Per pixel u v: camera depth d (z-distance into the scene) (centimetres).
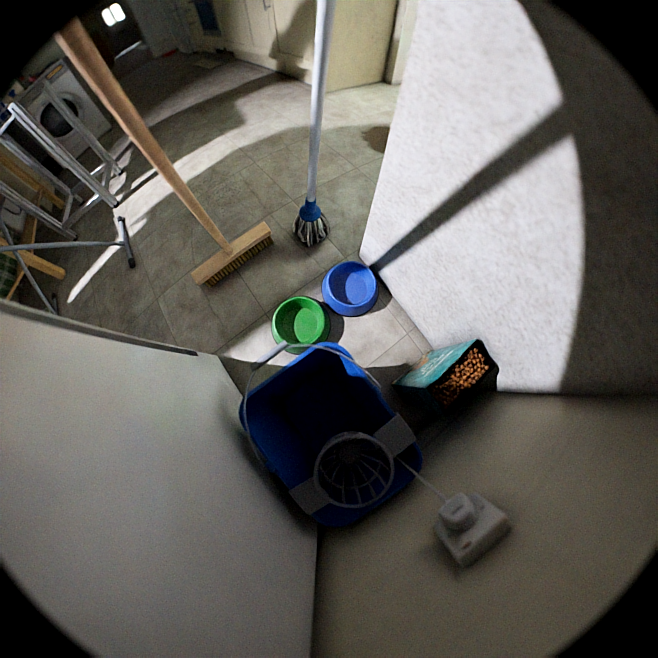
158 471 21.8
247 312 74.5
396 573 23.3
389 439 42.6
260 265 77.5
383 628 14.5
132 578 8.9
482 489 28.5
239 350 72.2
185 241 80.3
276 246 78.9
